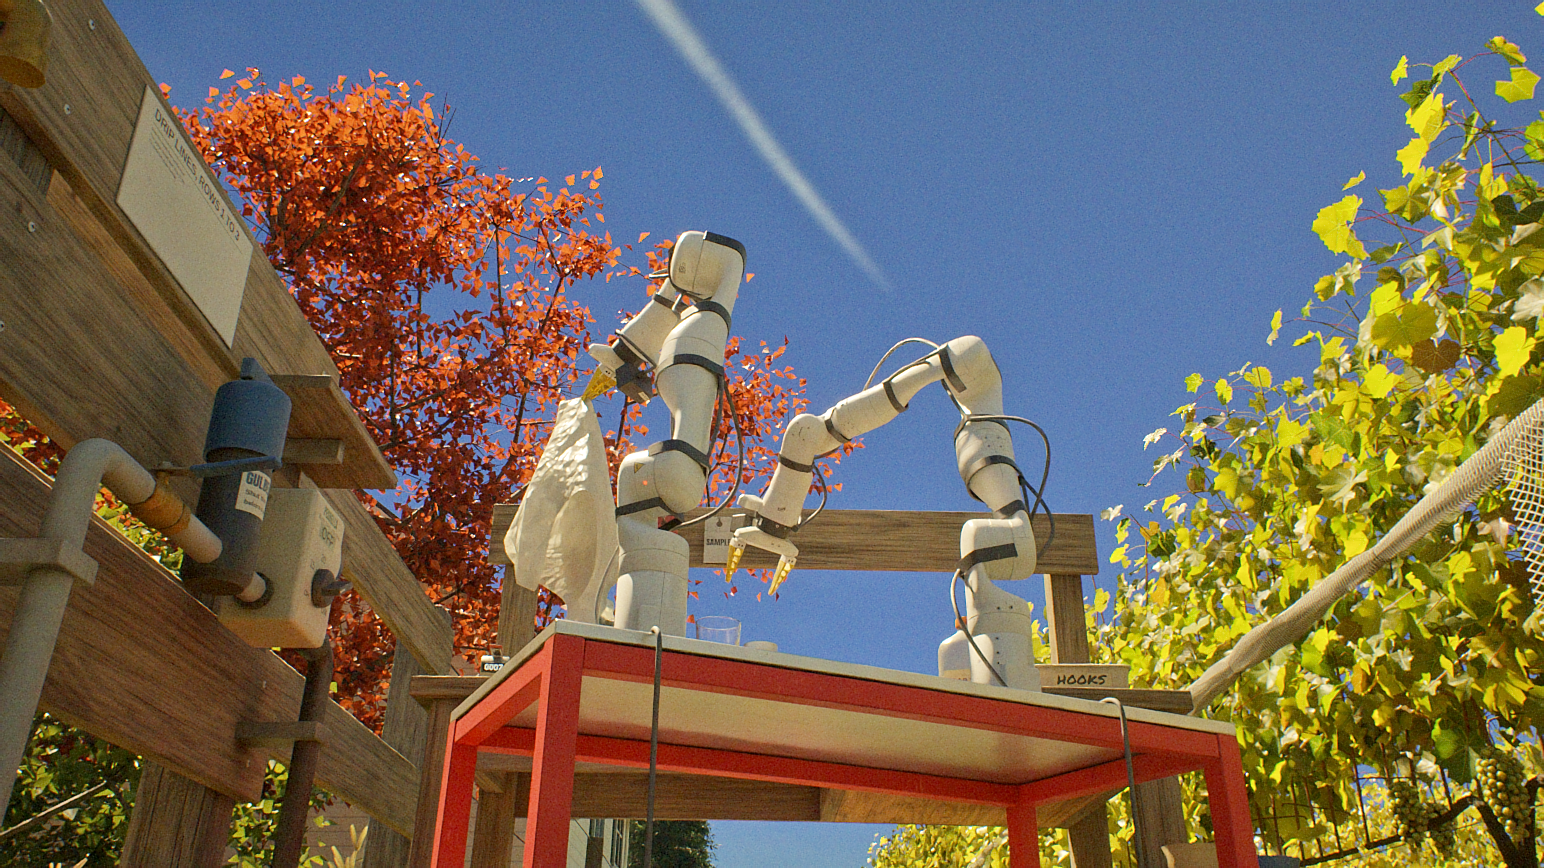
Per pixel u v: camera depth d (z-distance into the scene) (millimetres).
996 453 2006
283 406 1459
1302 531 3029
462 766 1645
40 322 1198
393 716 3046
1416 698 2593
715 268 1911
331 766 2291
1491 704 2376
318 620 1552
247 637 1531
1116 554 4184
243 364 1452
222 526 1370
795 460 2282
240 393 1432
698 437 1708
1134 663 4102
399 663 3101
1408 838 2624
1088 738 1565
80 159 1264
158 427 1422
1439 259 2535
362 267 17332
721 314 1847
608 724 1687
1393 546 2334
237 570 1364
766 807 2629
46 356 1208
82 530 1087
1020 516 1911
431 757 2165
